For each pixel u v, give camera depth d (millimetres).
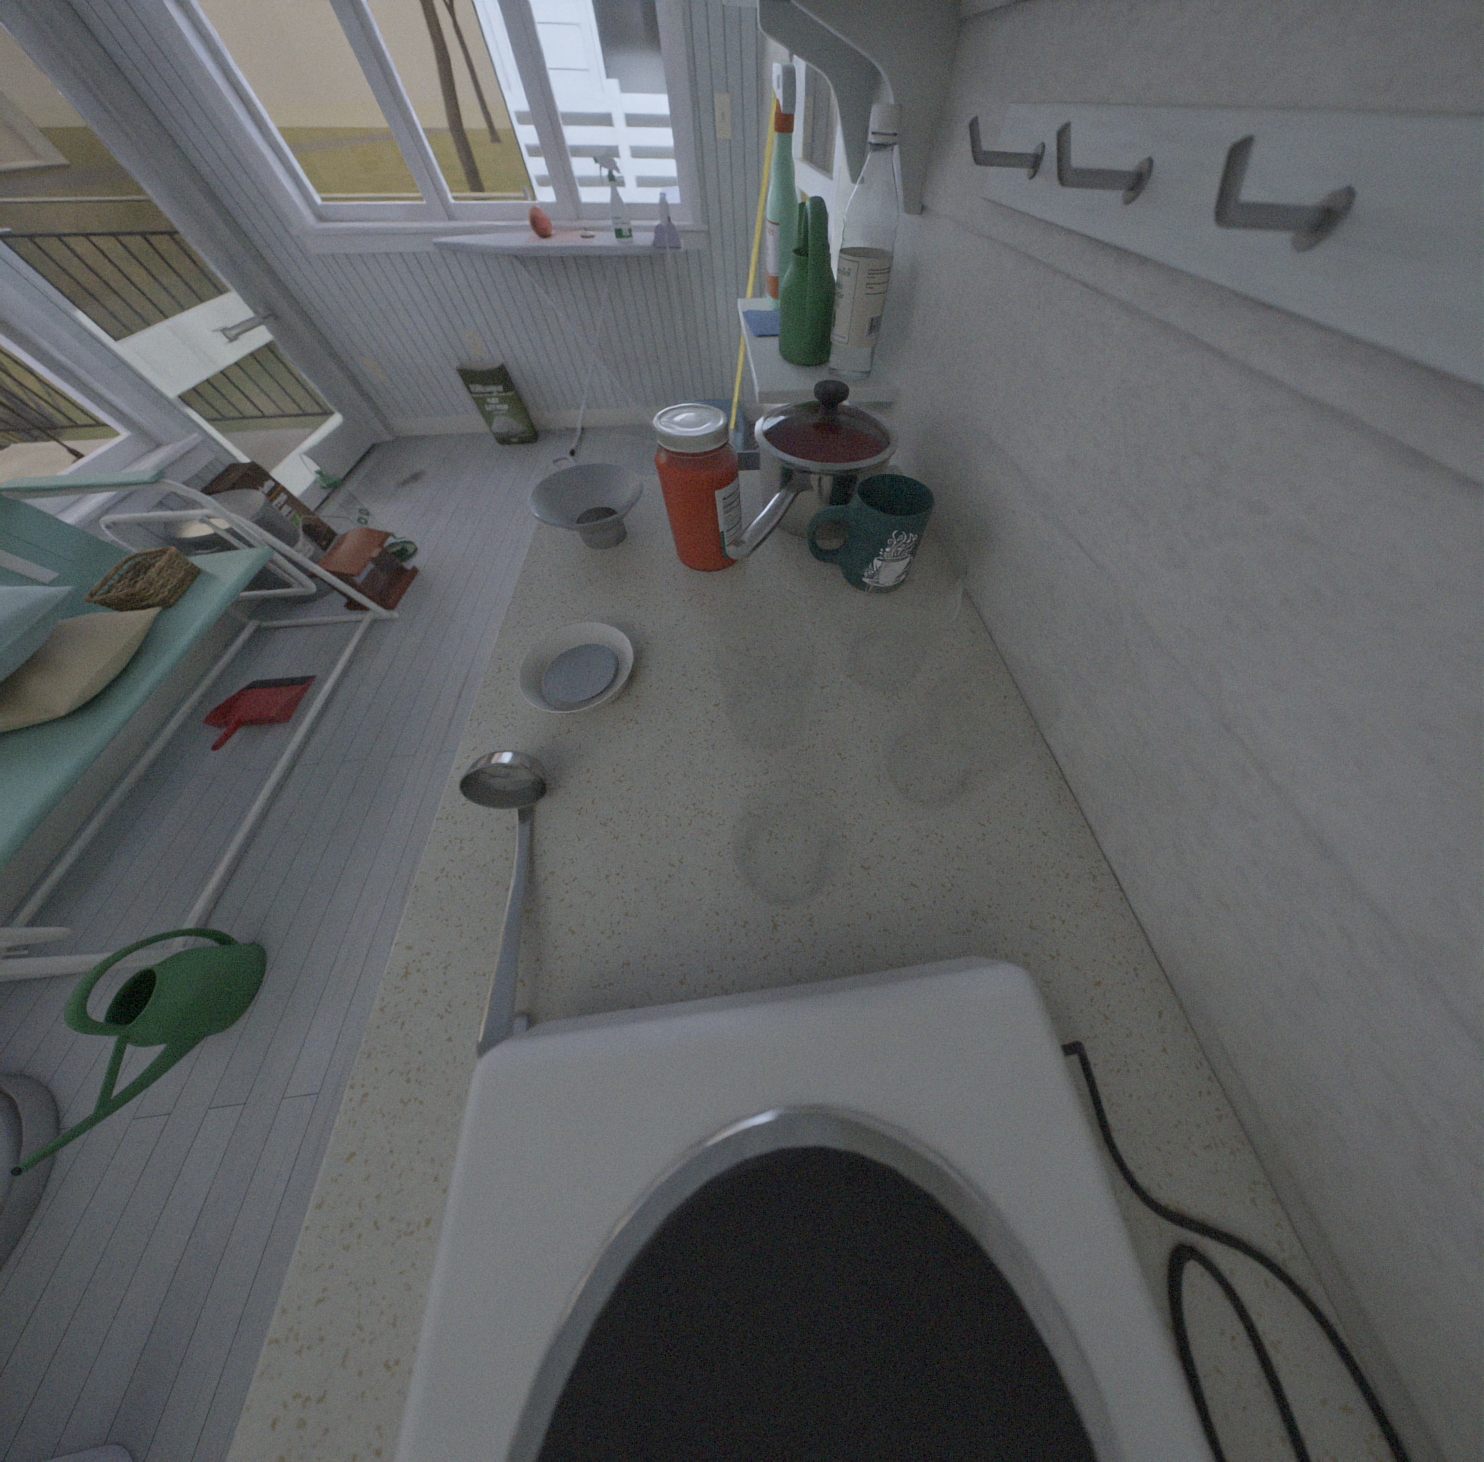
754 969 253
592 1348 124
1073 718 313
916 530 371
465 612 1600
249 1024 886
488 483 2112
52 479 955
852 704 364
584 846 291
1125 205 222
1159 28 207
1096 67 242
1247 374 189
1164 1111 220
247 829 1081
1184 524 221
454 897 270
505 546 1829
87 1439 597
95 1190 740
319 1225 188
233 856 1044
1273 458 182
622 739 339
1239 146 131
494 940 257
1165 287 215
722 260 1910
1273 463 182
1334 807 170
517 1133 159
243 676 1405
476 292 1892
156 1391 624
